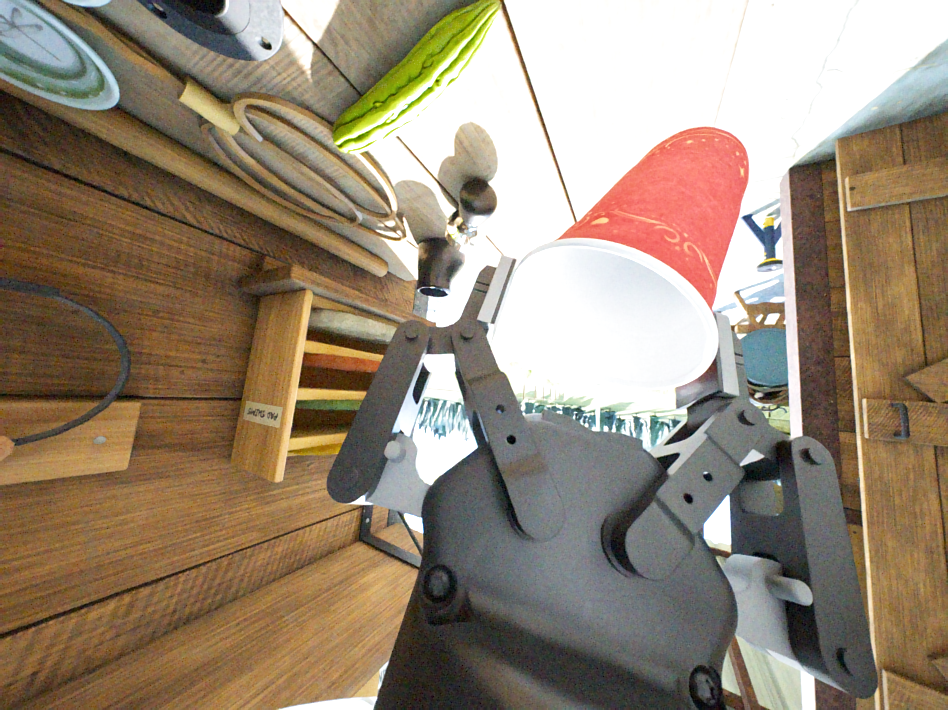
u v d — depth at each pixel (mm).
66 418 289
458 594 69
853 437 1085
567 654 62
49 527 292
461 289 3231
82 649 311
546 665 53
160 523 360
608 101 248
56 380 294
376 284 645
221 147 338
